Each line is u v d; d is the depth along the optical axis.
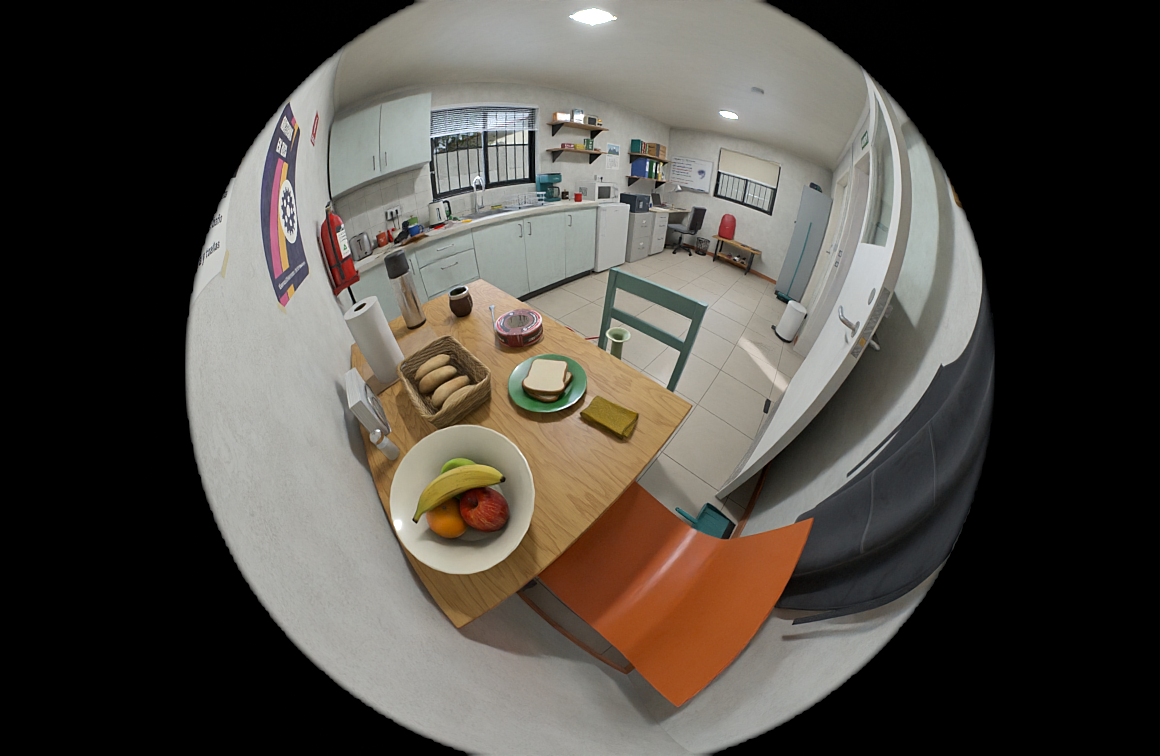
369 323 0.455
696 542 0.559
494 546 0.293
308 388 0.277
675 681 0.133
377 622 0.087
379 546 0.240
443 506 0.305
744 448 1.271
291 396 0.199
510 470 0.387
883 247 0.273
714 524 0.960
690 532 0.597
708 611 0.288
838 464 0.467
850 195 0.858
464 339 0.726
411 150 0.978
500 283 2.018
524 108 1.566
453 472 0.315
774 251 3.119
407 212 1.463
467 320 0.805
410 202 1.429
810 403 0.558
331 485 0.218
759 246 3.271
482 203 1.868
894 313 0.358
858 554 0.135
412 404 0.531
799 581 0.261
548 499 0.403
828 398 0.494
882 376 0.387
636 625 0.377
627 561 0.546
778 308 2.690
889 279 0.236
